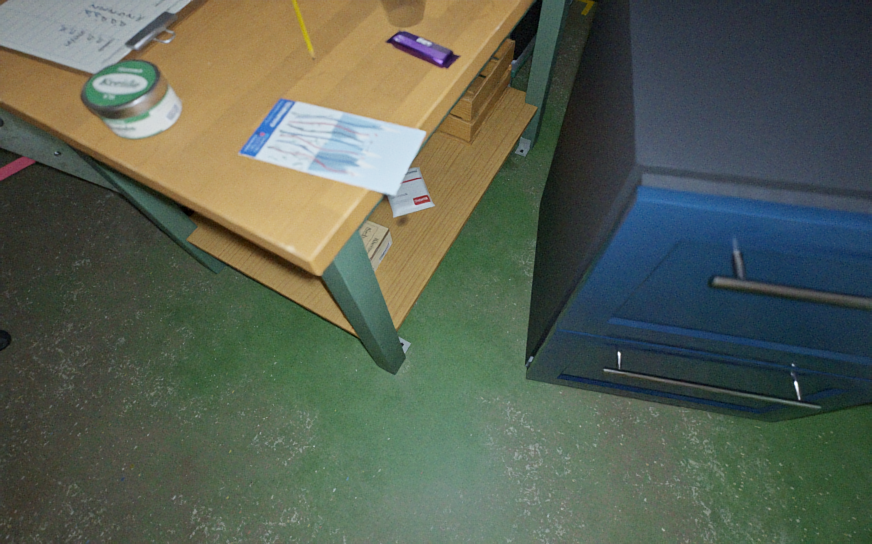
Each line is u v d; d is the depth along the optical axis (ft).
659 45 1.711
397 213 3.715
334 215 1.527
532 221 4.492
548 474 3.321
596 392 3.617
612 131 1.812
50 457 3.468
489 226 4.474
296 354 3.843
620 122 1.701
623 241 1.552
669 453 3.373
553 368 3.090
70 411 3.644
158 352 3.883
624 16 1.914
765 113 1.510
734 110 1.521
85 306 4.129
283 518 3.218
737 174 1.378
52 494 3.335
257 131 1.738
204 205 1.567
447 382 3.688
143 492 3.327
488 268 4.228
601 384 3.261
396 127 1.730
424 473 3.345
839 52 1.663
